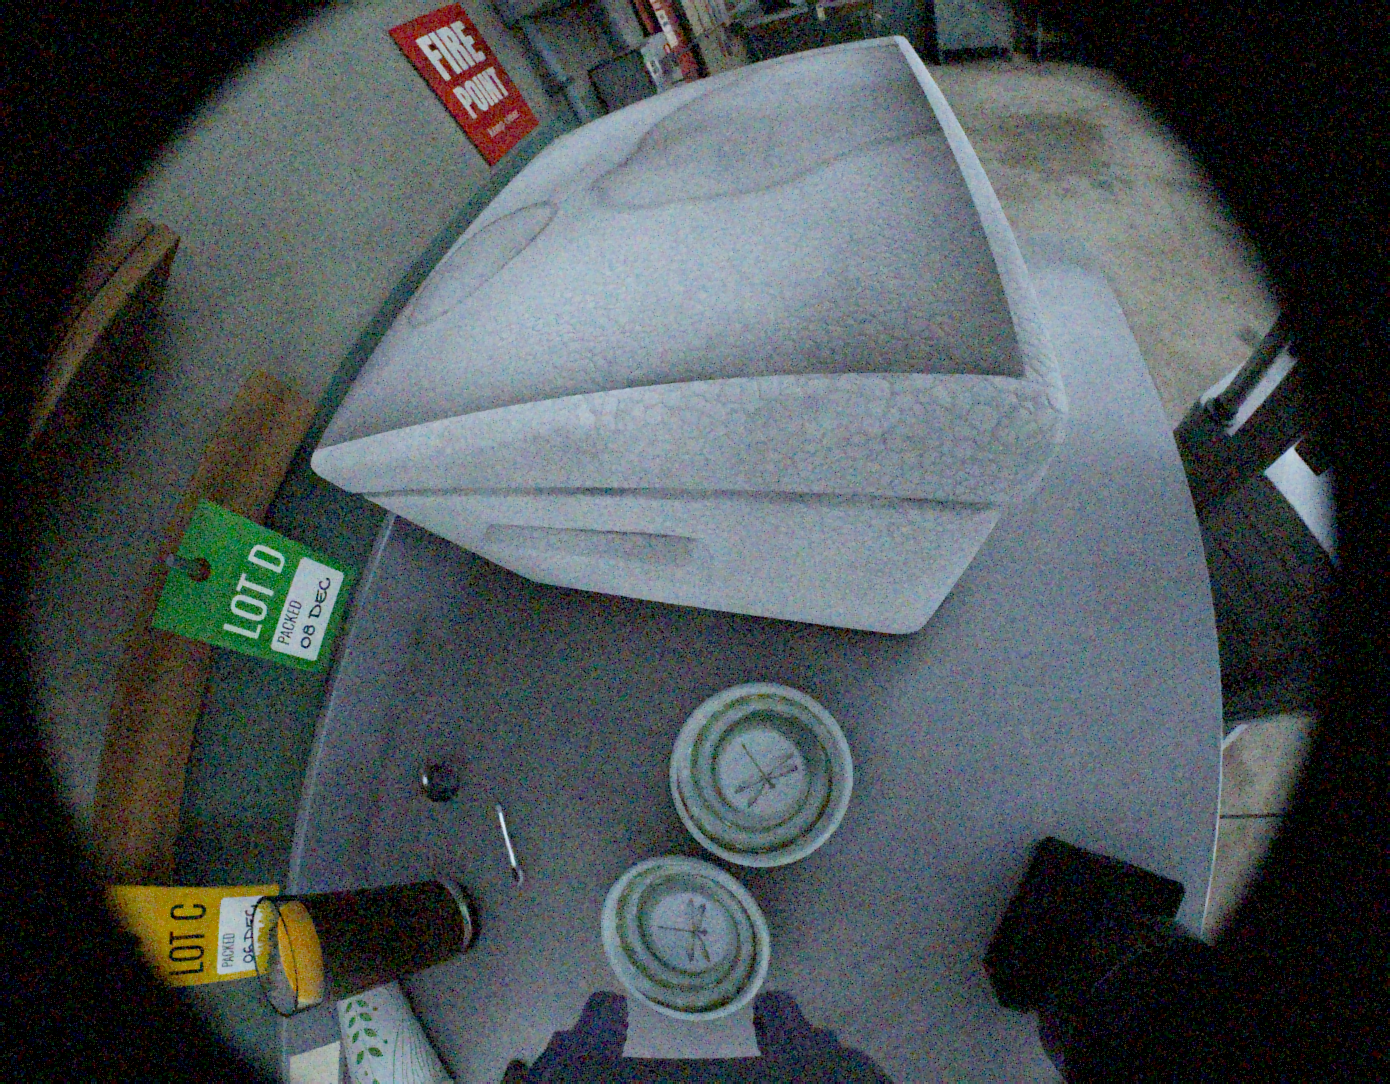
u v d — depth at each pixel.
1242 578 0.383
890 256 0.084
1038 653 0.190
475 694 0.327
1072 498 0.207
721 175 0.130
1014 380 0.062
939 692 0.206
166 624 0.172
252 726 0.255
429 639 0.372
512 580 0.355
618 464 0.113
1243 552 0.370
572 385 0.107
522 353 0.126
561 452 0.114
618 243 0.133
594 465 0.117
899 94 0.118
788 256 0.096
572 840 0.252
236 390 0.233
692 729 0.232
